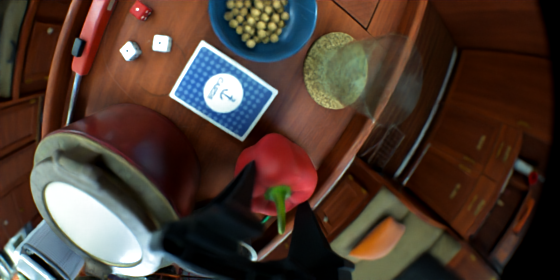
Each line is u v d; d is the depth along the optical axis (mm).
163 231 70
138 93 194
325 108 205
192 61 170
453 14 703
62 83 174
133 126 149
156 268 116
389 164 1112
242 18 167
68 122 185
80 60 164
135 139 135
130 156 116
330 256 110
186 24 179
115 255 118
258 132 209
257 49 174
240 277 78
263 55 163
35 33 575
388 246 604
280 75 195
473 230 353
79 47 151
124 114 162
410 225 675
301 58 191
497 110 458
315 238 131
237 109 182
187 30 181
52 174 92
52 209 105
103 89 191
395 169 1131
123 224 106
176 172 150
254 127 207
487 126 518
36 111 780
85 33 157
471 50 733
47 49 709
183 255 68
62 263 108
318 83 193
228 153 214
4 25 409
